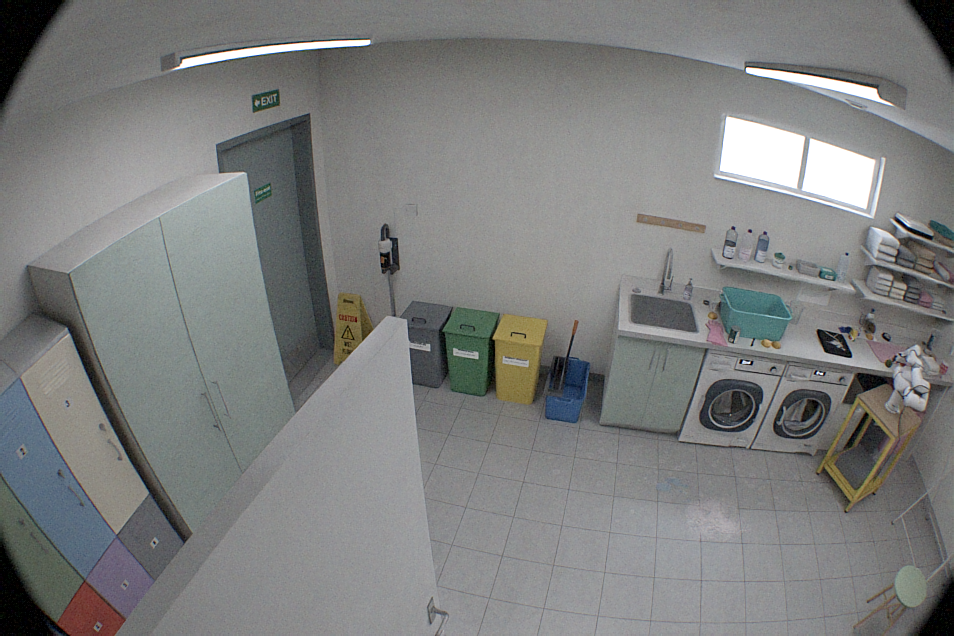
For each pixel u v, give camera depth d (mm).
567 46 2752
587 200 3272
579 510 2880
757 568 2357
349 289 4165
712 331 2954
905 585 1539
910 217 2483
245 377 2317
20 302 1250
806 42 564
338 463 697
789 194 2799
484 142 3239
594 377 3985
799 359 2733
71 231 1502
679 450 3300
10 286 1181
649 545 2616
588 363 3795
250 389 2370
